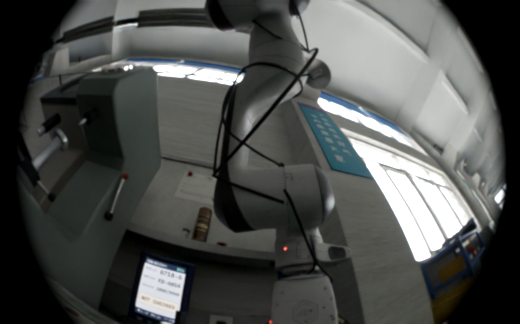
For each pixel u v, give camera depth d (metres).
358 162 1.164
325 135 1.372
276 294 0.213
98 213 0.318
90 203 0.316
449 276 0.514
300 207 0.218
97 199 0.334
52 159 0.392
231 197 0.230
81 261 0.220
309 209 0.218
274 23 0.250
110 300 0.342
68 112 0.380
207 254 0.612
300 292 0.207
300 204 0.218
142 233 0.516
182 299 0.366
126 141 0.428
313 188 0.218
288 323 0.174
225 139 0.261
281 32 0.251
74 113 0.389
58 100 0.339
